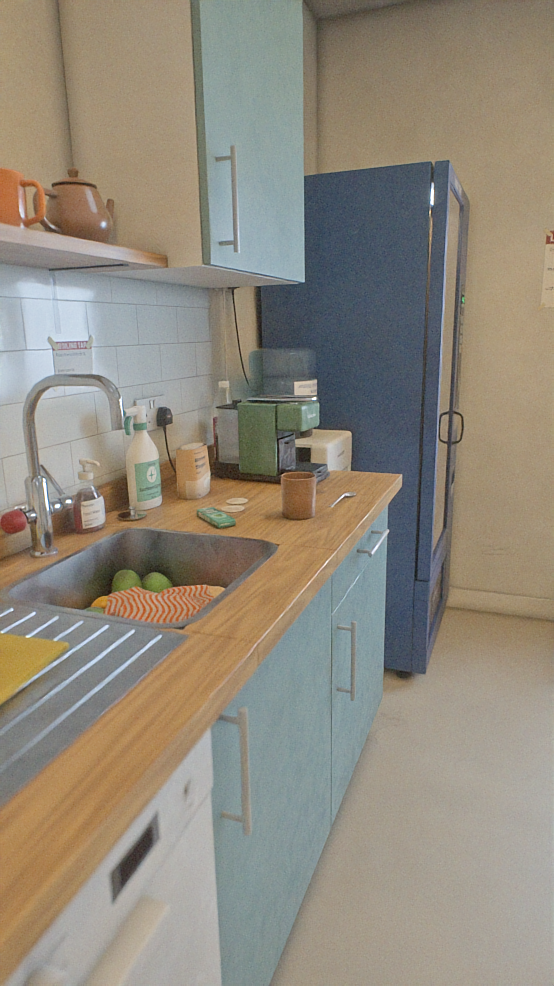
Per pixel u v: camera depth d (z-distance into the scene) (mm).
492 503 2888
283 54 1546
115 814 568
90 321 1420
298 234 1739
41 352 1284
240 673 816
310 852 1361
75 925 561
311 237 2132
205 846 817
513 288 2637
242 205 1396
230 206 1342
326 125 2748
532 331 2651
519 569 2918
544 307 2613
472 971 1331
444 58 2524
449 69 2527
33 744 657
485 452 2844
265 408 1717
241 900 993
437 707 2261
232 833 937
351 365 2190
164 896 722
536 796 1823
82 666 803
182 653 841
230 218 1346
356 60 2641
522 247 2588
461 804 1798
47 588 1151
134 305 1573
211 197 1261
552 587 2883
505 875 1562
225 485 1761
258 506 1542
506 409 2766
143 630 905
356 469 2278
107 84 1265
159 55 1213
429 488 2197
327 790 1461
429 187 1962
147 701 732
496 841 1666
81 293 1384
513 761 1971
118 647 857
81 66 1276
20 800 580
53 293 1303
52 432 1332
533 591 2919
